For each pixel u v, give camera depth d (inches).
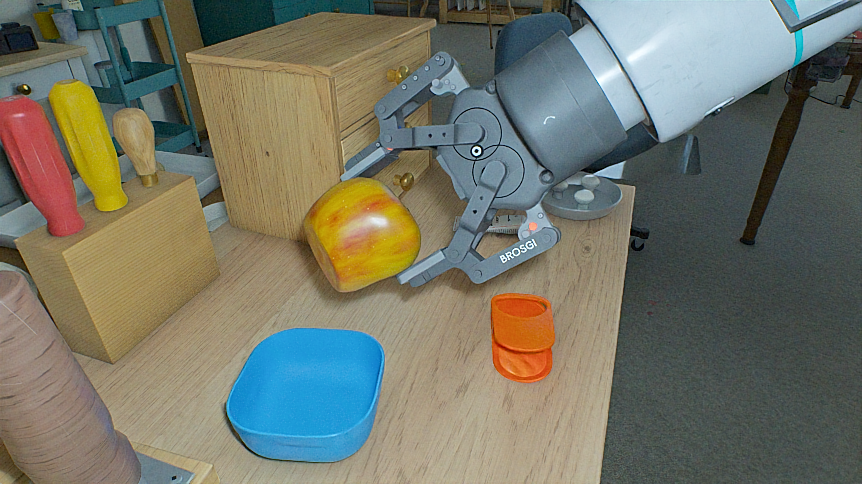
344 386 16.41
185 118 116.96
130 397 16.48
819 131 122.12
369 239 12.62
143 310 18.45
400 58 24.10
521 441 14.95
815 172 103.99
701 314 68.93
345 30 24.15
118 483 9.66
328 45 21.63
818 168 105.50
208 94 21.65
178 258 19.55
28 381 8.04
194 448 14.90
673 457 51.34
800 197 95.42
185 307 20.15
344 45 21.59
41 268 16.14
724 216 90.08
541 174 12.55
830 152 112.02
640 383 59.24
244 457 14.64
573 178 28.09
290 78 19.76
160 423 15.64
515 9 237.39
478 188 12.71
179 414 15.90
